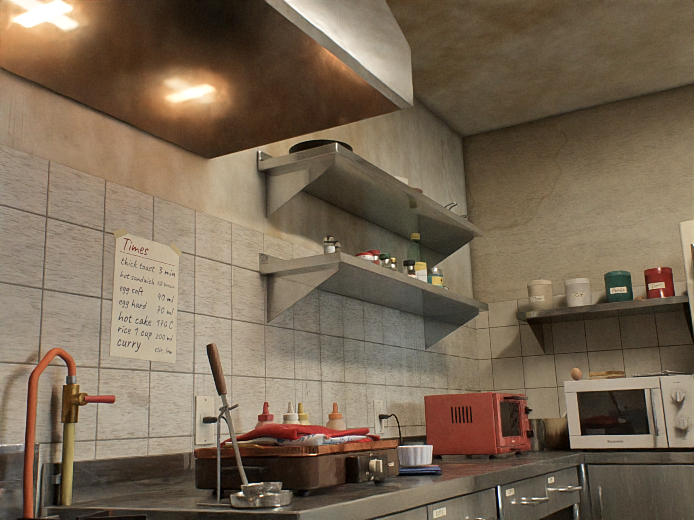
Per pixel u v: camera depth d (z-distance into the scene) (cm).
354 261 213.3
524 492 220.0
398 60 173.2
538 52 309.1
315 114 191.1
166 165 191.7
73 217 162.9
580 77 333.3
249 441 156.0
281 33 201.3
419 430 301.0
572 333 351.6
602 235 352.8
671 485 268.2
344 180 238.2
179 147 197.1
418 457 196.1
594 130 363.2
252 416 207.8
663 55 316.4
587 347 347.2
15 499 140.5
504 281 372.6
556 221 364.8
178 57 200.6
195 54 207.2
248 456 149.0
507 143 384.3
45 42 162.5
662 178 343.9
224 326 202.5
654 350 332.9
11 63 154.2
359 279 232.7
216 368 139.3
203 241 199.7
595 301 348.9
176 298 187.3
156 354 178.6
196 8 210.5
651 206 344.2
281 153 240.1
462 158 393.9
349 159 219.7
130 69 184.0
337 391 249.5
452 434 265.9
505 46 303.0
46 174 158.3
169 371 182.2
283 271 216.7
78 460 155.0
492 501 196.1
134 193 179.8
